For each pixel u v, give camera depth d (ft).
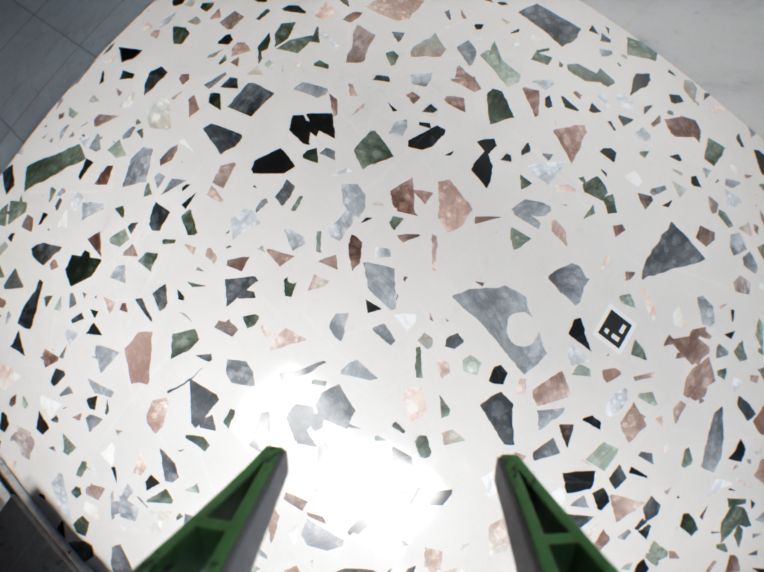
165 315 1.555
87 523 1.422
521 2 1.736
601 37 1.688
